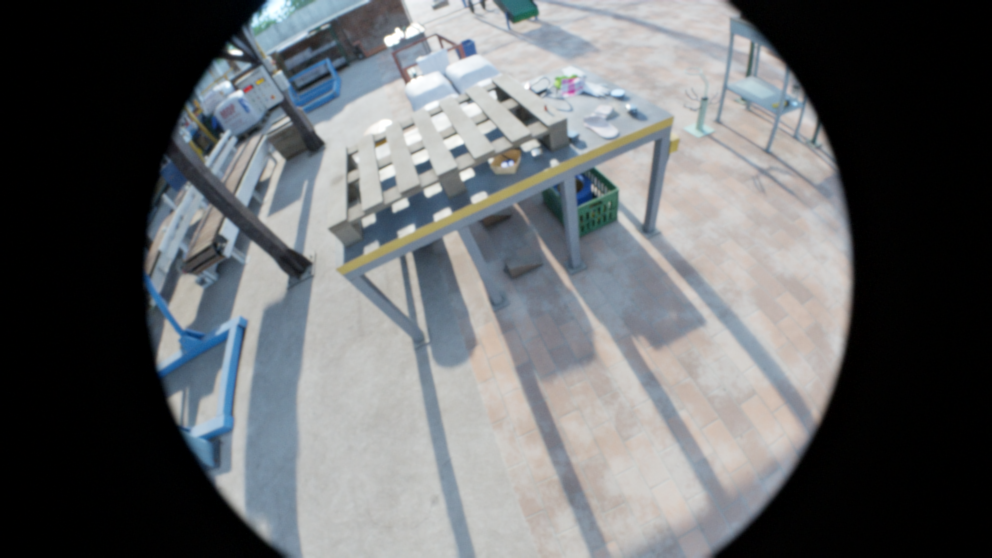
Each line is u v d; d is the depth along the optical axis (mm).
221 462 1840
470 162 1378
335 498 1566
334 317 2378
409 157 1513
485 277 1803
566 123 1386
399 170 1462
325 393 1990
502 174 1473
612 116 1540
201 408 2178
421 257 2522
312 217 3382
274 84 3686
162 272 3307
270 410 2013
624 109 1554
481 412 1676
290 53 7385
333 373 2070
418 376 1900
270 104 3727
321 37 7425
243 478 1739
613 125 1490
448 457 1575
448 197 1450
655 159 1645
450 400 1759
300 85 7617
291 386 2092
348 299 2455
